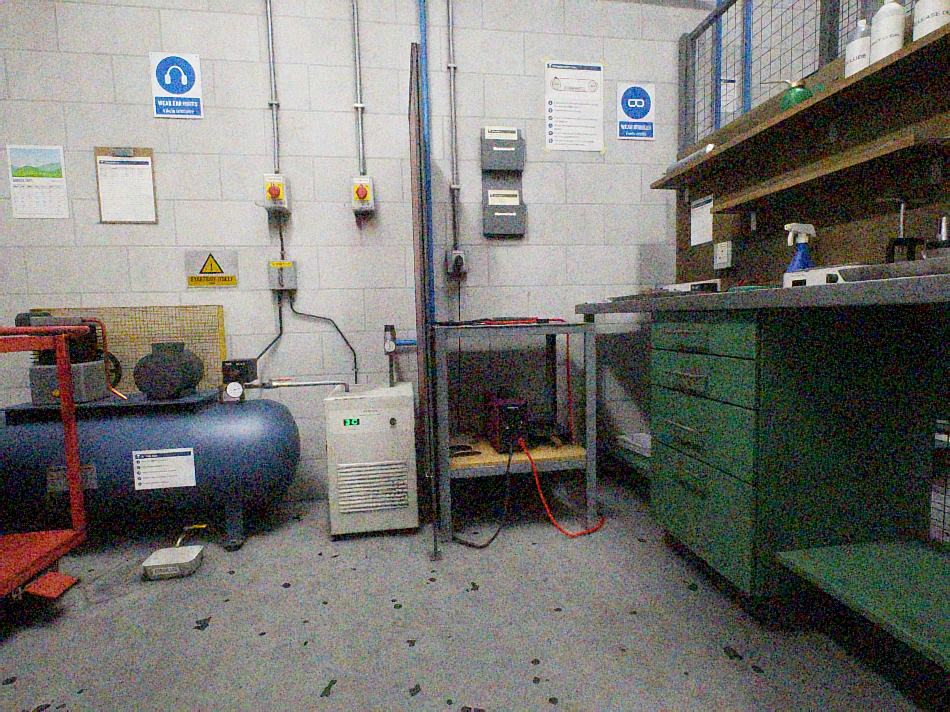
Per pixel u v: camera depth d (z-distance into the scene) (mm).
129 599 1463
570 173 2310
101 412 1772
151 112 2017
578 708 1014
